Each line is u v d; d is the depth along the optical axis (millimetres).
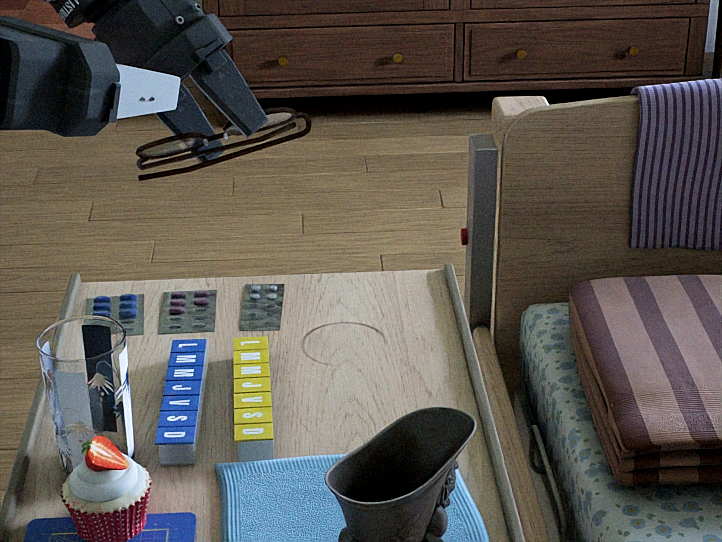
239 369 1148
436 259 3033
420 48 3692
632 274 1777
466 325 1241
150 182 3455
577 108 1655
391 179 3452
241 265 3018
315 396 1148
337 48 3678
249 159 3587
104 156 3621
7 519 981
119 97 727
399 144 3671
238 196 3366
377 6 3629
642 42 3721
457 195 3354
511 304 1789
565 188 1708
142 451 1077
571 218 1730
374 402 1139
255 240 3135
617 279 1637
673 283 1621
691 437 1331
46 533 980
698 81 1656
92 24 4757
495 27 3678
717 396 1391
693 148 1674
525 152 1680
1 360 2653
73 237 3163
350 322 1264
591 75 3765
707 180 1691
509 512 987
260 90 3719
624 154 1689
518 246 1746
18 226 3223
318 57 3687
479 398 1128
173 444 1086
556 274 1770
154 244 3126
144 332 1252
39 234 3180
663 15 3689
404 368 1188
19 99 694
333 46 3674
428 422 886
